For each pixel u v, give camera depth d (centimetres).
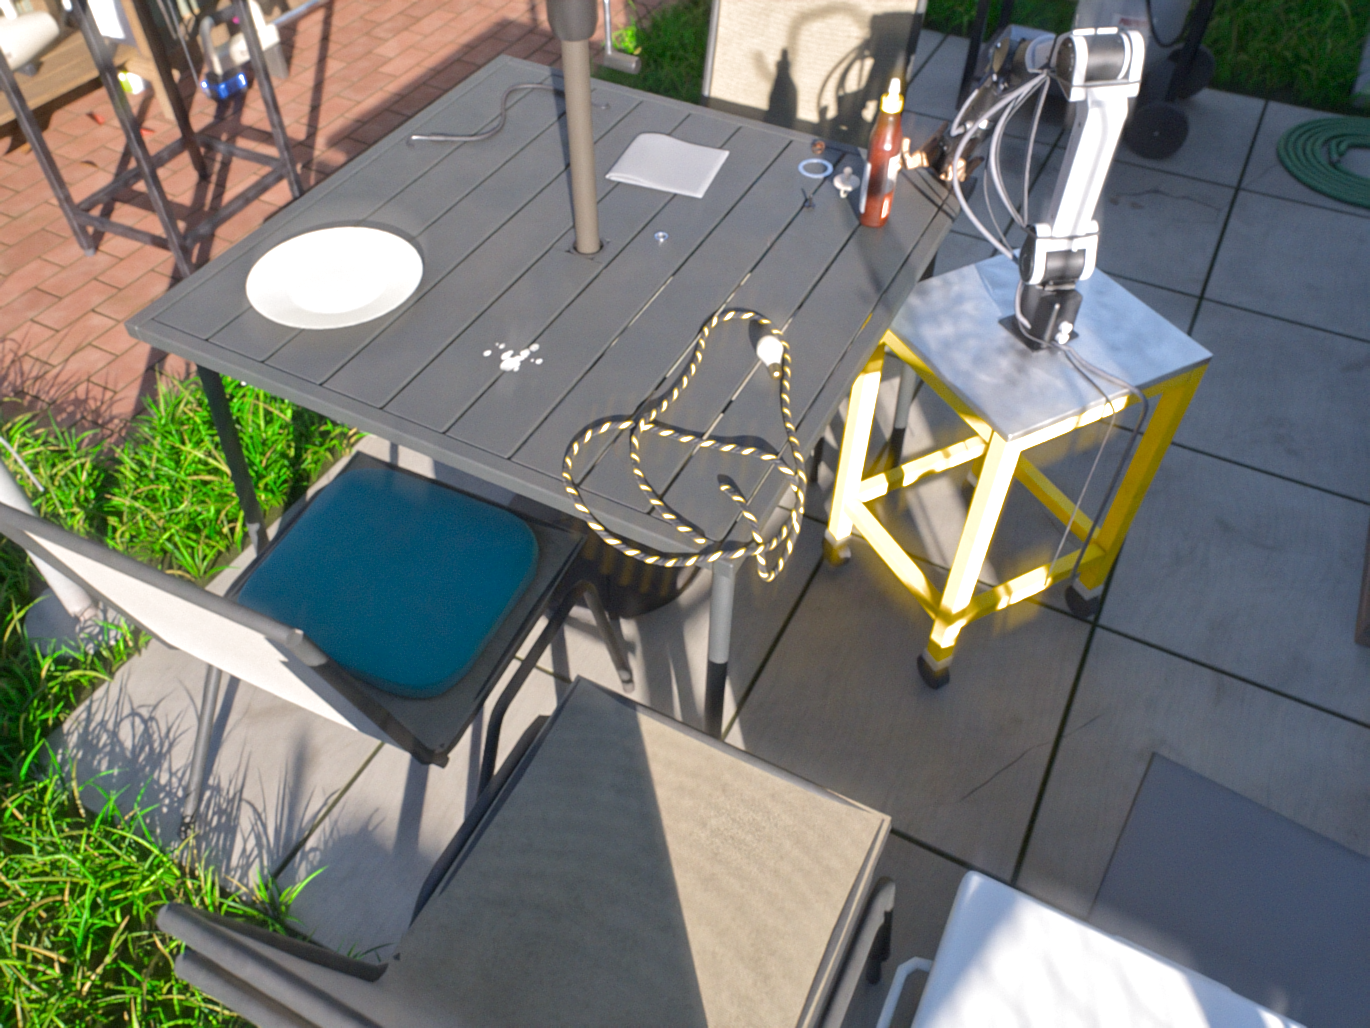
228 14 337.8
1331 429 252.0
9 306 278.8
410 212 181.0
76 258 293.3
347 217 179.8
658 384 153.1
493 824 131.7
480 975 120.6
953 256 298.0
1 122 300.1
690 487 138.6
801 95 234.1
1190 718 199.3
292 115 347.2
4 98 306.3
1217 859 180.6
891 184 173.4
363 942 170.6
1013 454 158.0
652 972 120.9
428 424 146.2
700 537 131.5
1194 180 325.0
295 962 93.7
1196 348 167.6
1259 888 177.4
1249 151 336.6
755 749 194.0
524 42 384.2
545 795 134.1
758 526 133.1
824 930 123.0
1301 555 226.1
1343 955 170.4
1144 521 232.1
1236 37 384.6
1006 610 215.6
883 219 177.8
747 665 206.1
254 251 172.9
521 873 128.1
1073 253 159.3
